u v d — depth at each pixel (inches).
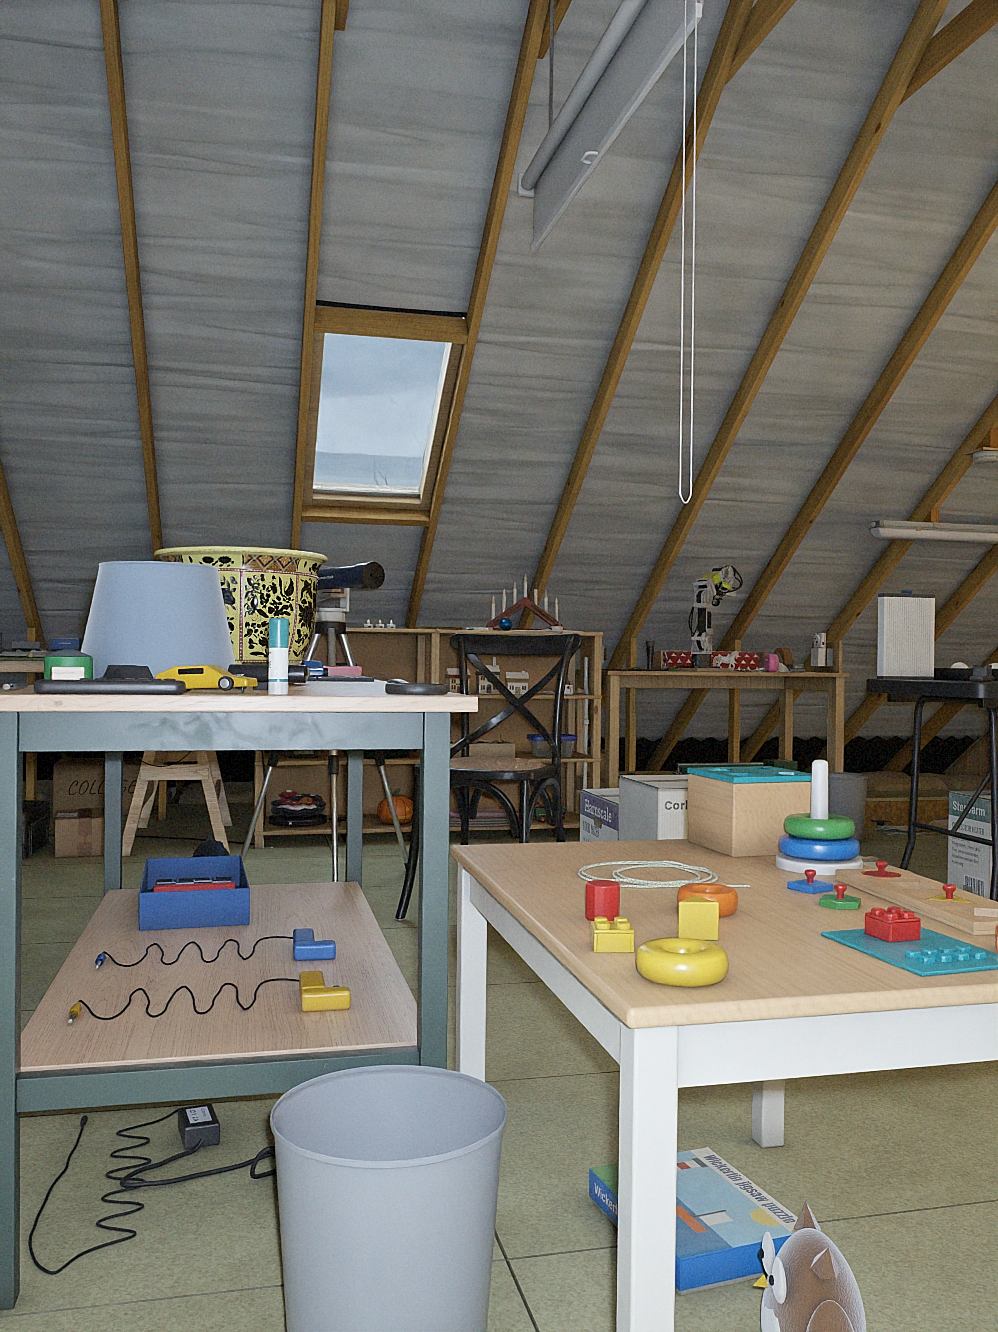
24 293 148.88
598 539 207.22
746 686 220.54
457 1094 51.40
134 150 134.60
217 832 172.88
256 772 177.67
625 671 192.60
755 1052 37.34
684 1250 53.77
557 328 165.00
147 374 161.71
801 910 49.93
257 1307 51.80
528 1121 73.37
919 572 228.92
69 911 132.20
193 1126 68.55
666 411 181.98
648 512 202.56
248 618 71.36
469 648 143.96
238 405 169.75
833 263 161.36
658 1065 36.02
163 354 160.23
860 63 136.60
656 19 83.65
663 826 109.77
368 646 199.15
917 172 150.33
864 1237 58.81
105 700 50.97
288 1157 44.29
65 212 140.01
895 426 191.62
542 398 176.22
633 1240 35.91
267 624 71.92
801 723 277.08
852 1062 38.19
